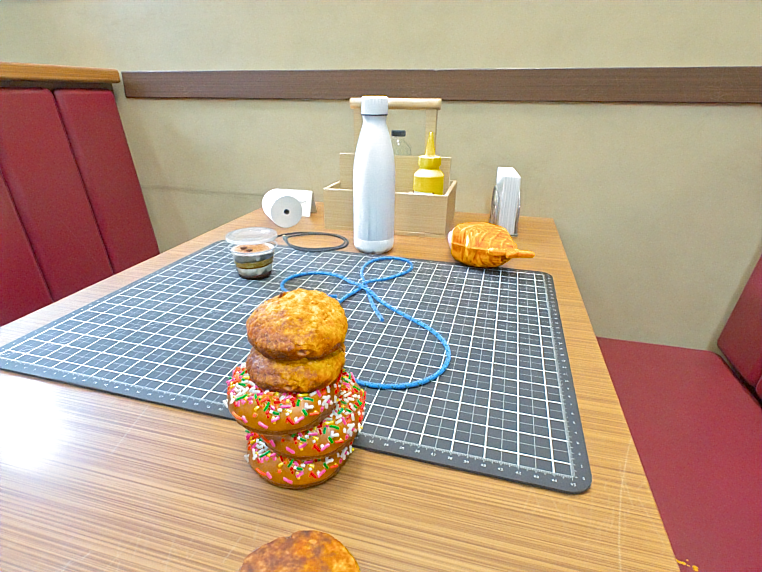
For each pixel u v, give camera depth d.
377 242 0.782
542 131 0.986
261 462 0.321
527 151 1.009
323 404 0.301
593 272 1.068
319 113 1.101
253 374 0.304
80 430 0.380
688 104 0.898
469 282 0.674
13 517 0.302
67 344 0.502
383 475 0.337
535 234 0.920
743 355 0.911
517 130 0.998
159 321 0.554
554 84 0.940
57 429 0.381
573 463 0.344
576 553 0.281
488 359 0.479
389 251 0.816
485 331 0.535
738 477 0.689
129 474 0.337
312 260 0.759
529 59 0.942
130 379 0.442
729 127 0.894
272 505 0.312
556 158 0.998
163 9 1.109
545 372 0.457
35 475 0.336
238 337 0.519
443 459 0.347
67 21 1.189
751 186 0.921
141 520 0.301
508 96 0.971
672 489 0.668
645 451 0.738
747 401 0.861
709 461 0.719
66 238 1.064
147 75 1.177
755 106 0.871
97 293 0.639
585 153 0.979
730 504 0.644
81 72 1.086
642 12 0.864
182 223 1.331
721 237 0.970
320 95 1.077
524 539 0.289
